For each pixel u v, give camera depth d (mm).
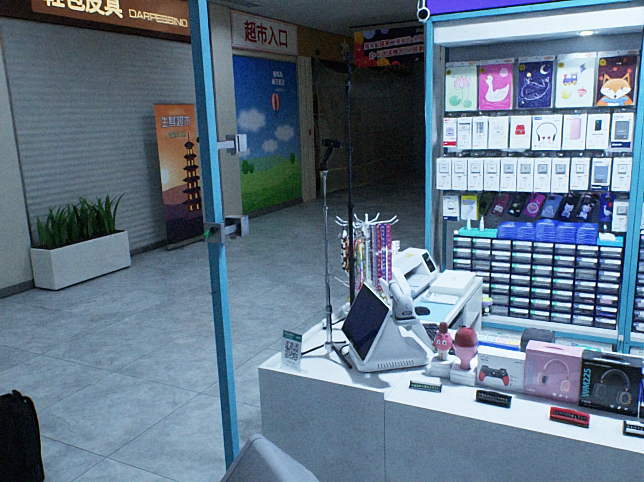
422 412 1931
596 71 3254
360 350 2162
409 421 1963
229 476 1667
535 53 3377
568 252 3282
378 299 2199
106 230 6913
